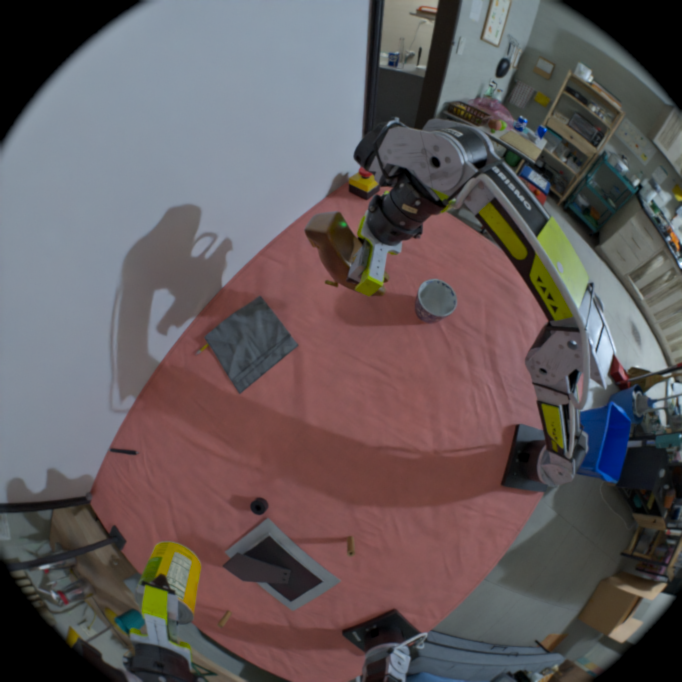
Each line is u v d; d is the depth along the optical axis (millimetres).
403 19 691
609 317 1384
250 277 537
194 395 459
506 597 821
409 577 360
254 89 225
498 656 426
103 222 194
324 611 331
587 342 140
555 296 158
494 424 453
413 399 467
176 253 357
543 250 135
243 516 394
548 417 258
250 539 376
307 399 464
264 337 492
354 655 280
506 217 151
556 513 983
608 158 893
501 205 147
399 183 220
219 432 440
